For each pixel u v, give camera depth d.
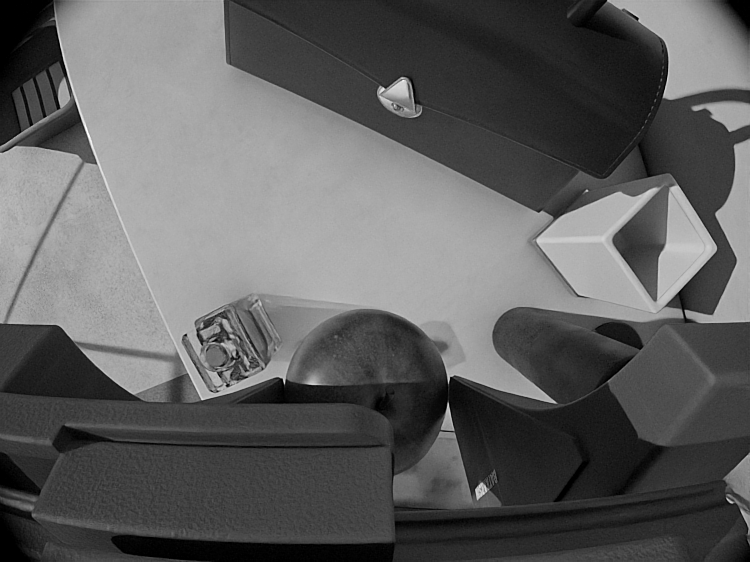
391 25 0.182
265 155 0.322
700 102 0.267
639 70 0.169
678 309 0.370
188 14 0.301
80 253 1.011
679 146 0.306
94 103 0.304
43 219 0.990
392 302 0.346
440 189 0.337
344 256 0.338
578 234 0.273
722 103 0.248
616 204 0.263
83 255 1.012
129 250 1.022
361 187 0.332
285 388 0.142
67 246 1.005
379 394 0.133
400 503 0.354
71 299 1.024
